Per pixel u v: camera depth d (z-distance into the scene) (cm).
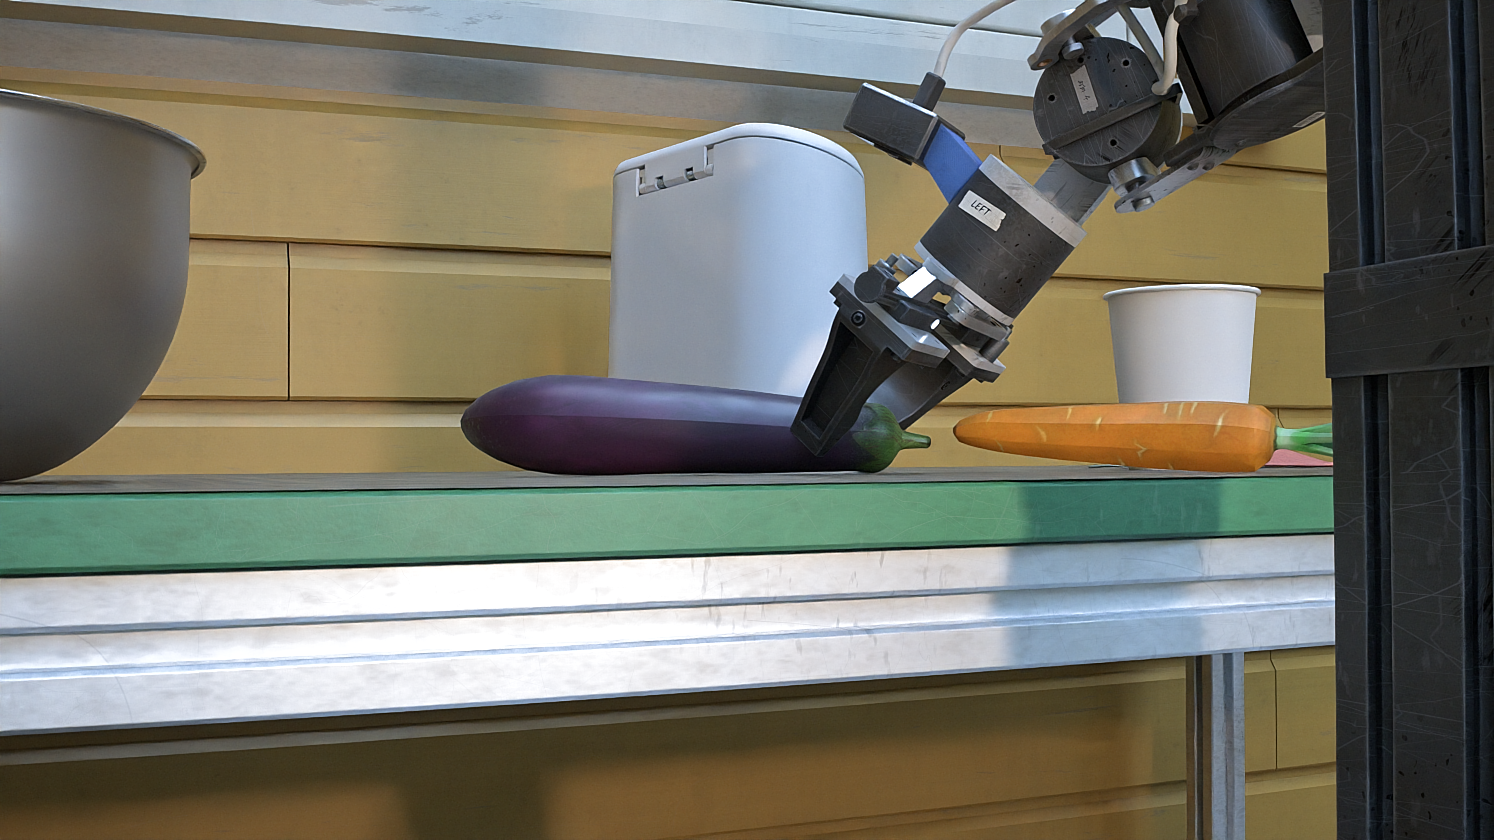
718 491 43.1
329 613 39.8
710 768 139.3
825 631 45.5
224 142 124.4
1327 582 54.0
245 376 124.5
